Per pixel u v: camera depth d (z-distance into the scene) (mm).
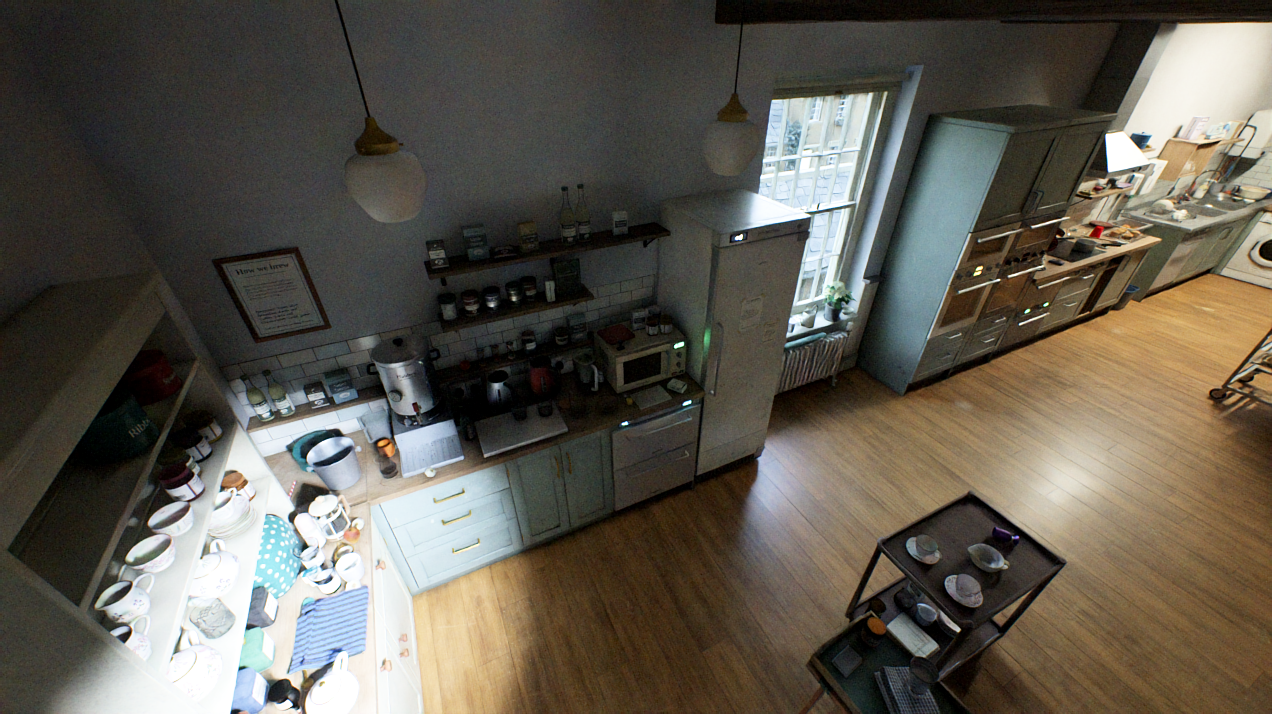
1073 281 4568
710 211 2648
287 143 1957
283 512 2034
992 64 3472
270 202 2031
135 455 1240
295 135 1955
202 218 1960
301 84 1884
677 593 2776
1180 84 4734
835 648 1861
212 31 1708
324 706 1461
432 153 2203
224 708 1259
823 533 3101
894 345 4192
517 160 2380
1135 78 3884
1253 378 4329
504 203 2458
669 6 2327
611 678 2415
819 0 1886
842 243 3984
